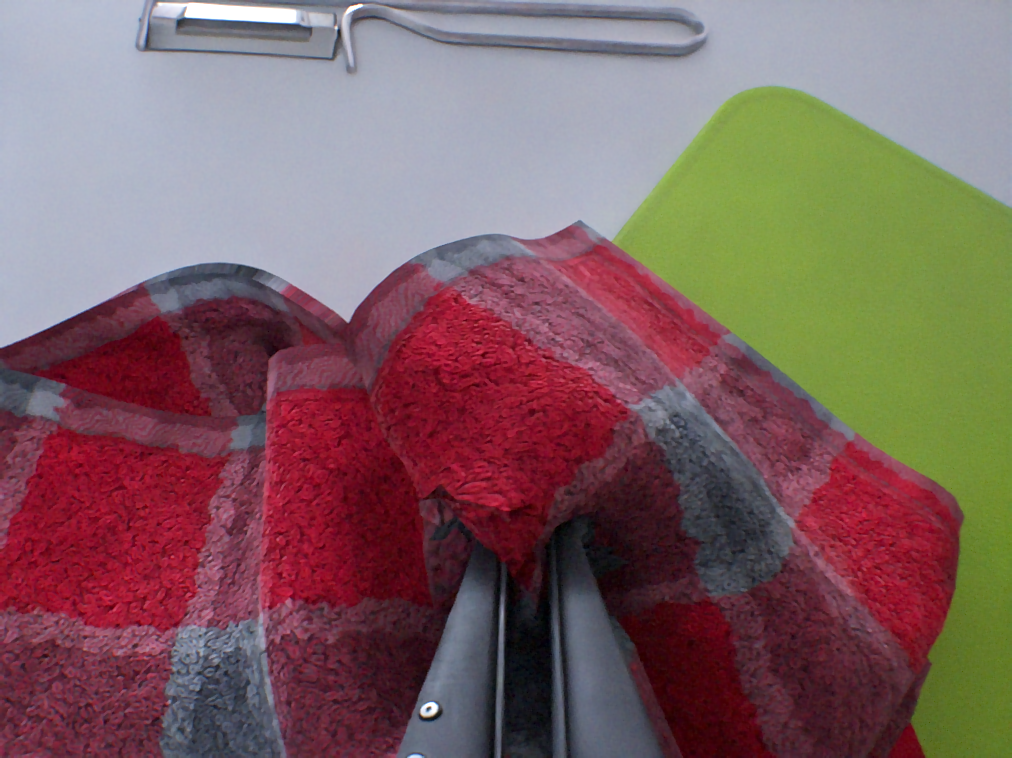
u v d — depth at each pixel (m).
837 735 0.169
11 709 0.178
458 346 0.162
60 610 0.190
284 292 0.215
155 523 0.204
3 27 0.279
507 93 0.274
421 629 0.169
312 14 0.280
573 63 0.279
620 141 0.268
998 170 0.267
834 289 0.247
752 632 0.167
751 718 0.169
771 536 0.173
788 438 0.220
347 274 0.250
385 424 0.164
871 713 0.173
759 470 0.200
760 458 0.206
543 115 0.271
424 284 0.170
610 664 0.133
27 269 0.248
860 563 0.198
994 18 0.289
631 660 0.167
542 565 0.161
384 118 0.270
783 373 0.233
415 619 0.169
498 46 0.281
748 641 0.168
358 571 0.164
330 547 0.163
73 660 0.184
